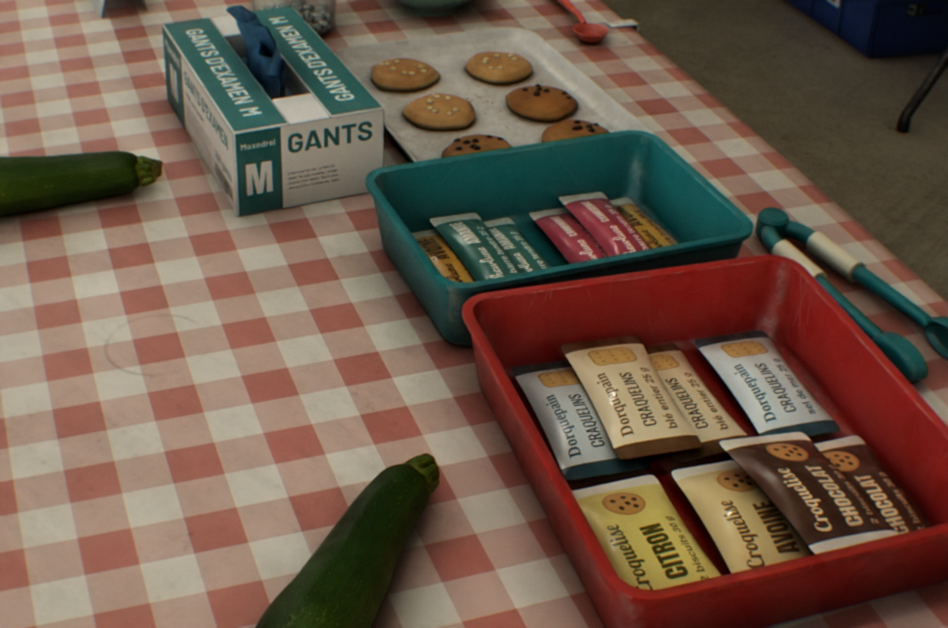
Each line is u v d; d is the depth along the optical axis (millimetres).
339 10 1474
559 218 1082
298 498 826
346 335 969
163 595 754
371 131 1108
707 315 964
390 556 747
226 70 1152
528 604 761
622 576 753
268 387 916
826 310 917
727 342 953
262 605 752
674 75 1365
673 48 3339
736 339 958
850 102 3131
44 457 846
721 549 780
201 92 1133
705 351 946
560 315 927
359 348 957
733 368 921
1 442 856
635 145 1118
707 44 3372
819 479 793
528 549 798
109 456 850
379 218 1037
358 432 881
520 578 778
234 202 1097
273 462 853
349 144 1105
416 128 1235
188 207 1110
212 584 763
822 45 3412
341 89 1127
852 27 3397
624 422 854
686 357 958
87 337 955
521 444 832
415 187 1060
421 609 755
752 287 966
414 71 1308
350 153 1110
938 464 807
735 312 970
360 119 1097
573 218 1081
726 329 974
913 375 930
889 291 1012
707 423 872
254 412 893
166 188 1135
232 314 985
